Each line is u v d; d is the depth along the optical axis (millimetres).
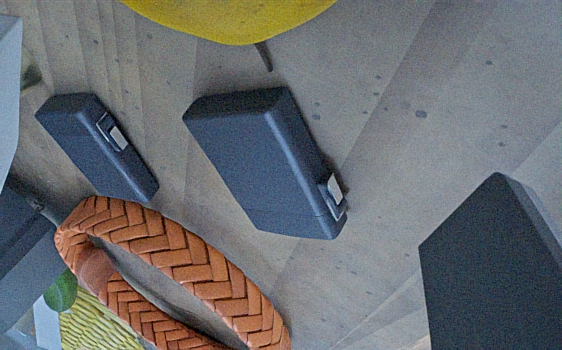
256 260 301
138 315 496
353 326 304
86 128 235
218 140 186
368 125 155
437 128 139
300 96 161
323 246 242
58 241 392
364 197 190
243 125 169
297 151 170
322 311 311
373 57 130
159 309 518
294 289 307
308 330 354
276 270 298
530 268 52
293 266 280
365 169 176
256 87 169
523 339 52
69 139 256
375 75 135
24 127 312
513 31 96
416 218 182
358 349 331
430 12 106
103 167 265
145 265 437
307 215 198
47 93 254
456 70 117
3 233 390
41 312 729
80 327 702
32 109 281
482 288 60
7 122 55
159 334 500
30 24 202
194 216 295
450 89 123
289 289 311
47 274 442
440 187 160
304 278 286
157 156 255
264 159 180
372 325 287
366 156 169
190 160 241
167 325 503
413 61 123
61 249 416
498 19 96
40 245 393
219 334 502
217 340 528
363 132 160
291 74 154
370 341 309
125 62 196
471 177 147
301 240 250
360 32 124
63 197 396
